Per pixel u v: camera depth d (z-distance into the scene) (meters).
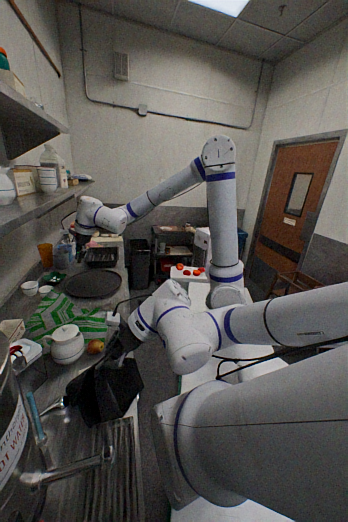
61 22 2.093
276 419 0.169
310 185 2.364
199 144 2.922
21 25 1.303
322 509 0.133
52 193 1.007
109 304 1.184
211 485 0.291
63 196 1.042
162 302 0.530
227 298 0.898
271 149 2.898
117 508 0.483
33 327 0.963
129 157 2.735
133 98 2.502
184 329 0.460
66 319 1.021
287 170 2.682
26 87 1.346
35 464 0.384
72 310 1.083
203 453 0.285
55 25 2.030
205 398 0.352
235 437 0.216
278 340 0.352
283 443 0.157
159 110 2.626
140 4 2.002
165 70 2.485
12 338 0.840
